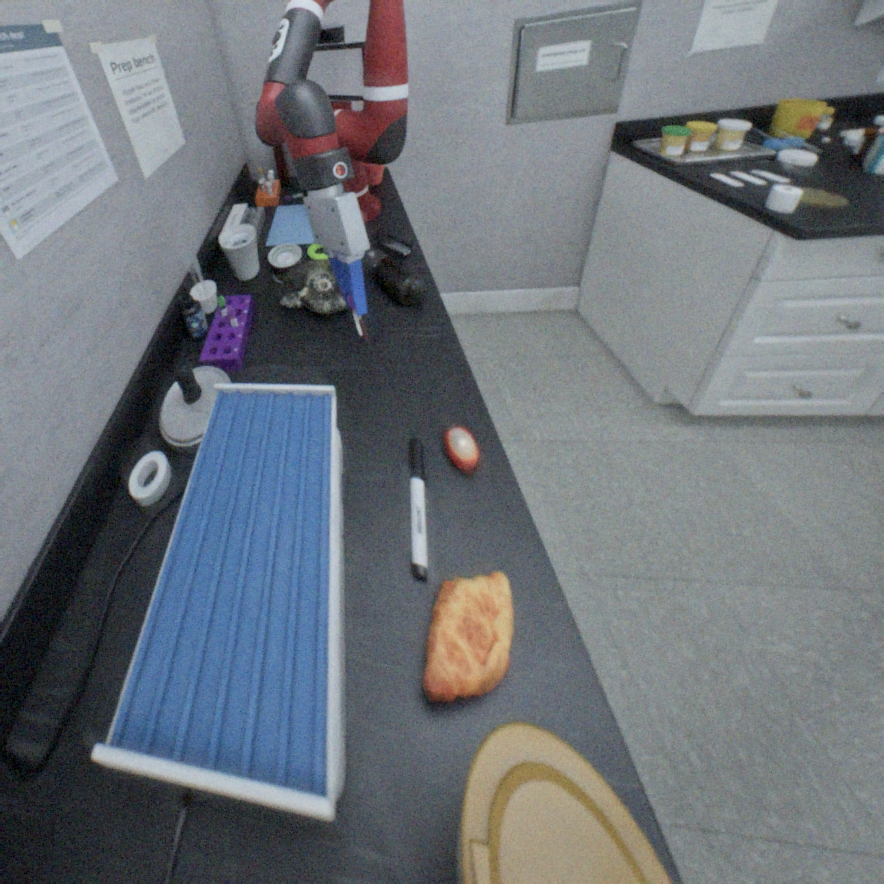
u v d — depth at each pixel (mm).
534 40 1138
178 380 539
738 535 914
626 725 709
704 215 972
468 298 1624
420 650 342
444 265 1573
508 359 1435
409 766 291
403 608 367
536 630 342
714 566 874
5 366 381
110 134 601
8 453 374
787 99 1126
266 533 359
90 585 419
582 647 329
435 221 1480
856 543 873
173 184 803
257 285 856
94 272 528
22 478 386
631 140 1248
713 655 765
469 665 306
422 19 1158
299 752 250
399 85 734
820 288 850
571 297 1570
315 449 422
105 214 566
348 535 424
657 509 980
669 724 704
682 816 627
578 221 1422
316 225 569
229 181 1198
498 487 443
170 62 858
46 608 382
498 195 1404
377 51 716
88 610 401
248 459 423
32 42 463
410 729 305
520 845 191
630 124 1225
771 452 1052
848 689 708
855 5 1041
